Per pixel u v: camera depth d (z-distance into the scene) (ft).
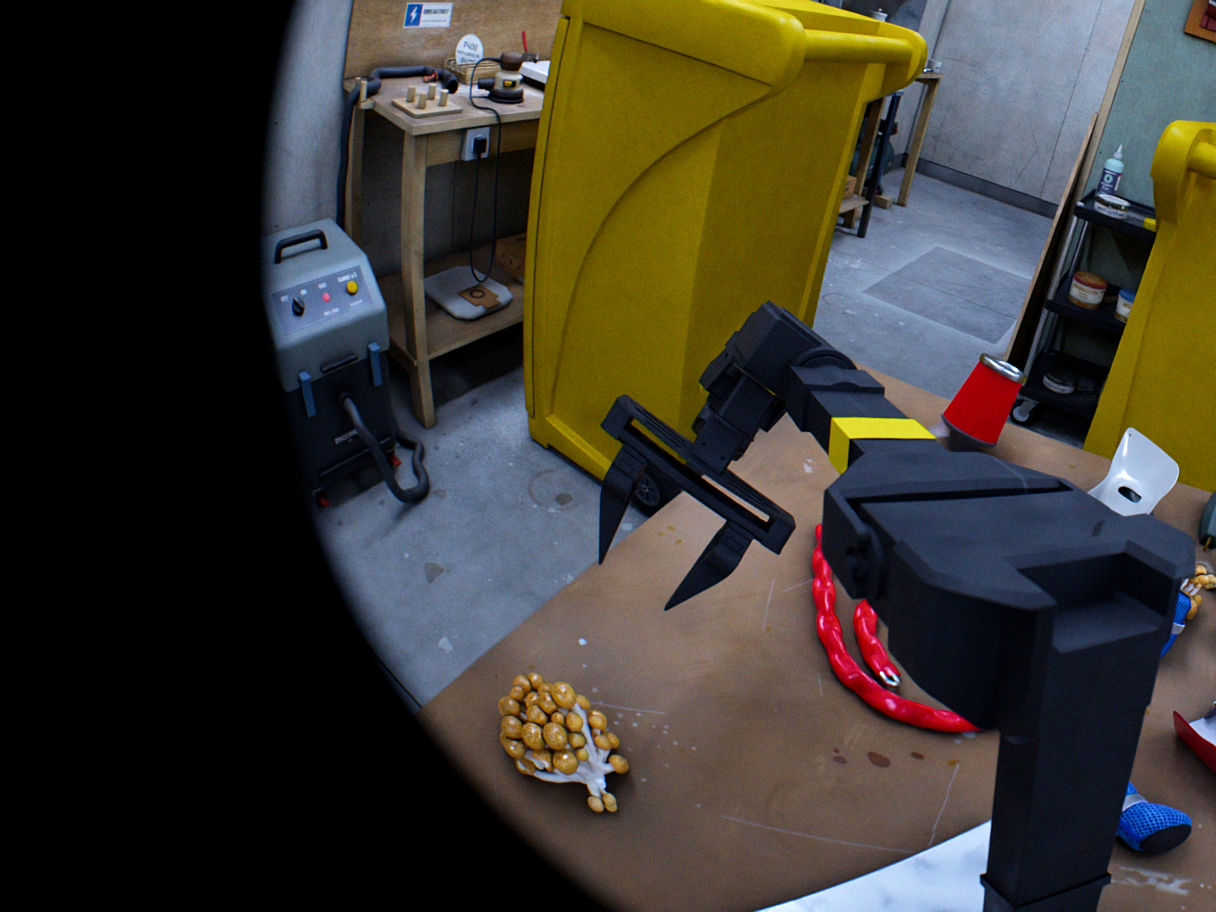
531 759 1.025
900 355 10.029
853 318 10.620
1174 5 9.506
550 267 4.956
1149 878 1.473
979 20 19.729
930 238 15.444
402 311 4.834
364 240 4.759
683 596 1.365
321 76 3.691
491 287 5.886
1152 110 9.808
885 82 6.782
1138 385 6.168
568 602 1.674
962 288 13.281
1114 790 0.657
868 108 15.310
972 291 13.300
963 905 1.221
